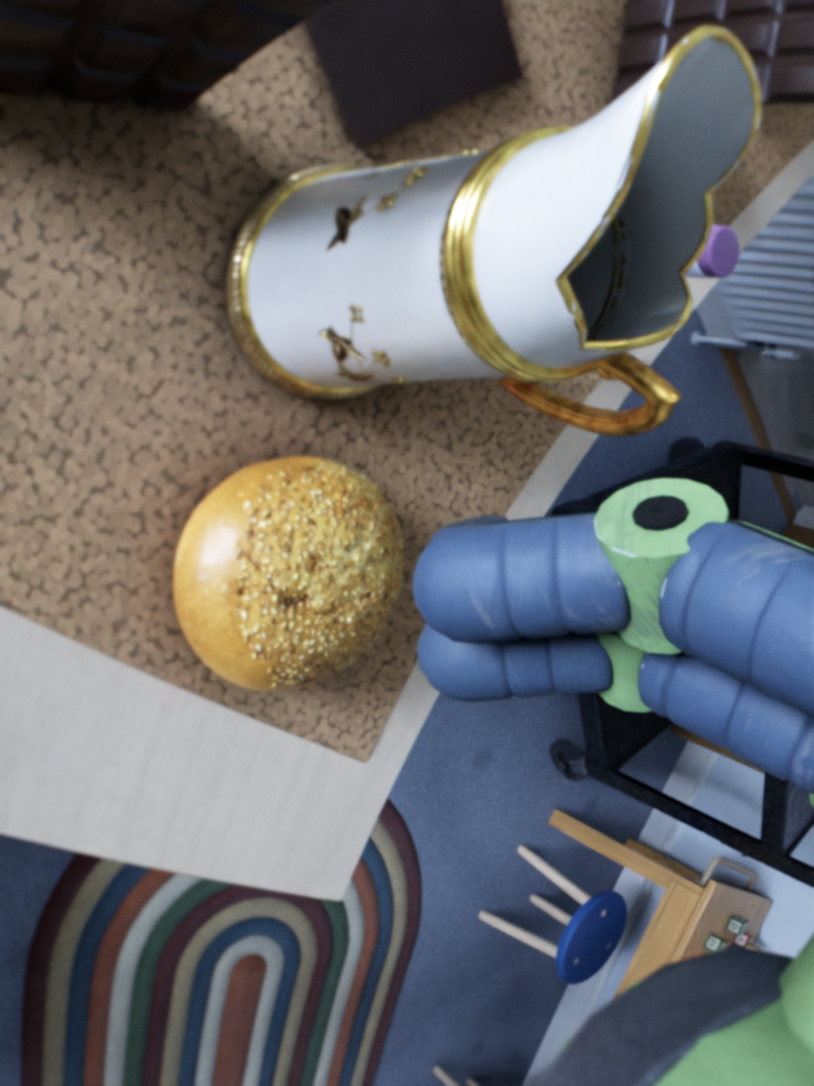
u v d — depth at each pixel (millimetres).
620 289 139
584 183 81
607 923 1650
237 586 143
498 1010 1842
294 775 210
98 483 112
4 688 105
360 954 1274
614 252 135
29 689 112
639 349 279
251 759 191
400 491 206
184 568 136
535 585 66
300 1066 1175
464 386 209
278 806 207
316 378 146
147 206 88
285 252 111
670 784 2282
